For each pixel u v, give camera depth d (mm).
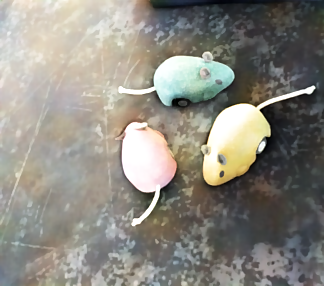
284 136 377
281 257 339
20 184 462
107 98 465
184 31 464
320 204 344
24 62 536
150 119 435
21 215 445
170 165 391
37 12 566
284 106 388
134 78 463
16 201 455
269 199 360
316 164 358
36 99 503
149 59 466
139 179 386
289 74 399
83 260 400
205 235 368
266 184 366
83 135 457
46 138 474
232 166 368
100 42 502
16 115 505
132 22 496
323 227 336
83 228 413
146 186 390
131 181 396
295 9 425
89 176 434
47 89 503
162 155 386
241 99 407
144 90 438
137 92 442
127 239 392
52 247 417
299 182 357
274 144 378
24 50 545
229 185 378
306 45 405
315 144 365
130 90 448
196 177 392
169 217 386
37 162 465
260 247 348
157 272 370
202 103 420
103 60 489
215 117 409
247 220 360
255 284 338
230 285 344
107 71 480
